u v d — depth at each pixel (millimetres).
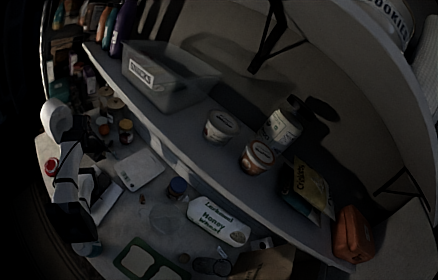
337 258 210
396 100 100
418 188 109
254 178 293
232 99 426
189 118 329
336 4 68
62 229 121
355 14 61
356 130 282
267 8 214
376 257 170
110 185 483
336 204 388
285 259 316
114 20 299
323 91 295
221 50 372
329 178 372
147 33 454
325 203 231
